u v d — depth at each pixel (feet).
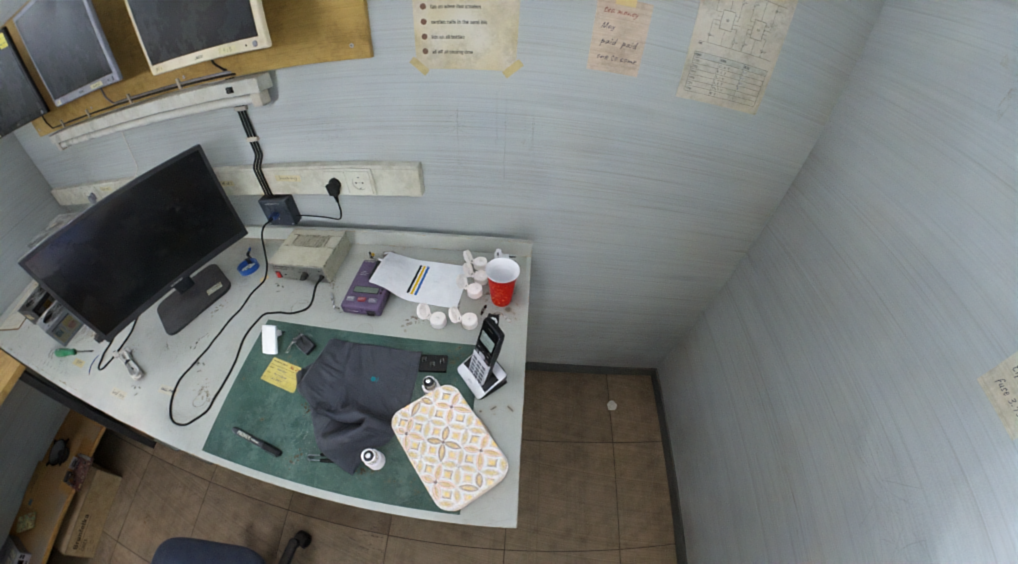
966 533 0.623
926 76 0.988
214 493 2.979
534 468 3.968
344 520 3.199
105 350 1.700
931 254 1.118
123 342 1.798
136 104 1.584
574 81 1.923
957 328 0.943
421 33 1.681
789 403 2.171
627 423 4.487
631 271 3.283
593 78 1.899
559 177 2.504
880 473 1.236
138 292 1.673
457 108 2.089
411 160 2.408
